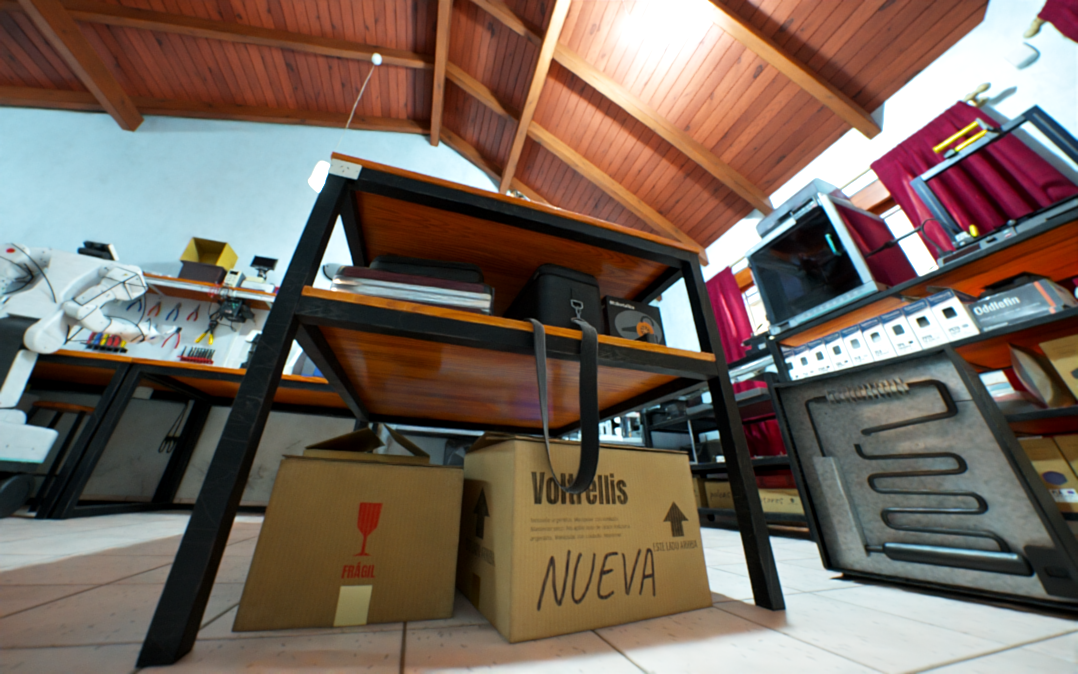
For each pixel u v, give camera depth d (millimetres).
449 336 632
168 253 2564
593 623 512
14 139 2553
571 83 2914
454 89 3578
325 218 654
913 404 799
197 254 2482
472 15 2940
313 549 513
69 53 2324
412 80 3501
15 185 2420
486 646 446
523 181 3970
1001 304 1045
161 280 2216
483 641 461
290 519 519
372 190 750
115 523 1321
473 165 4027
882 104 2005
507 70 3131
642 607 557
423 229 919
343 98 3472
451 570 564
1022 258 1085
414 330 614
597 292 906
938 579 703
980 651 437
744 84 2300
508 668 391
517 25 2676
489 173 3966
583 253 995
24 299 1438
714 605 628
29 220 2355
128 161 2767
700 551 654
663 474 688
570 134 3253
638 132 2907
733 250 2996
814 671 390
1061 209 965
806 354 1625
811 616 570
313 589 494
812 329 1621
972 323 1103
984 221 1507
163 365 1637
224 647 406
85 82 2506
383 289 738
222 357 2372
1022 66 1471
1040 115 1175
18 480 1302
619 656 427
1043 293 969
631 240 908
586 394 656
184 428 2092
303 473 549
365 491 569
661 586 587
